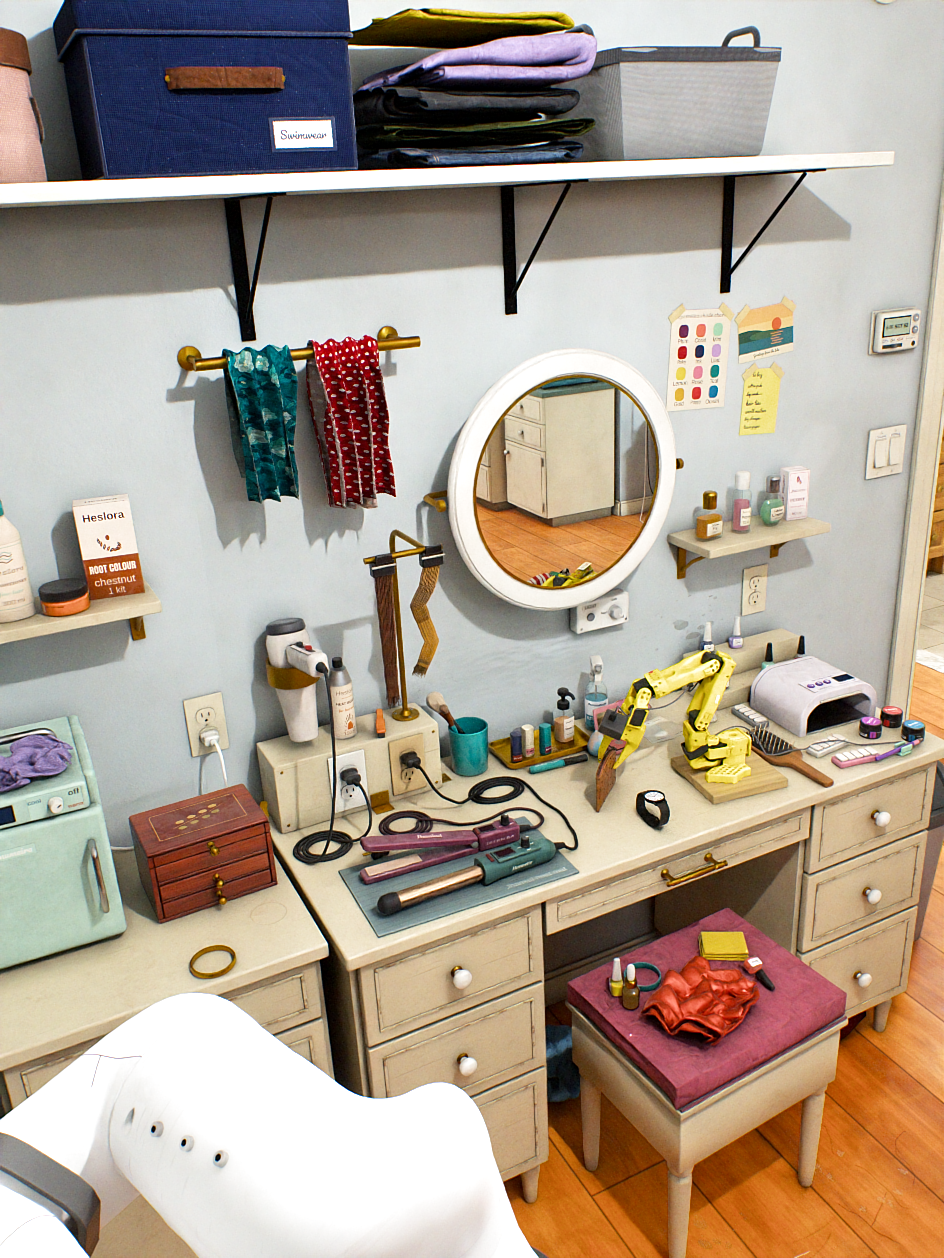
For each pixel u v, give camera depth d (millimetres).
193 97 1362
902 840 2174
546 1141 1966
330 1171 401
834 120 2146
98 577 1690
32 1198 442
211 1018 488
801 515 2337
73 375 1655
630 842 1856
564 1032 2404
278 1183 401
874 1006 2416
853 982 2254
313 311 1792
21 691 1772
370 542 1976
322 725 2053
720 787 1978
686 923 2490
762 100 1731
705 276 2124
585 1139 2092
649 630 2352
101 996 1552
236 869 1739
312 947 1633
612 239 2004
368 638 2038
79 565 1750
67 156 1557
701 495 2297
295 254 1749
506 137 1604
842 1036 2400
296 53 1396
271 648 1869
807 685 2192
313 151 1444
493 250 1903
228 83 1358
